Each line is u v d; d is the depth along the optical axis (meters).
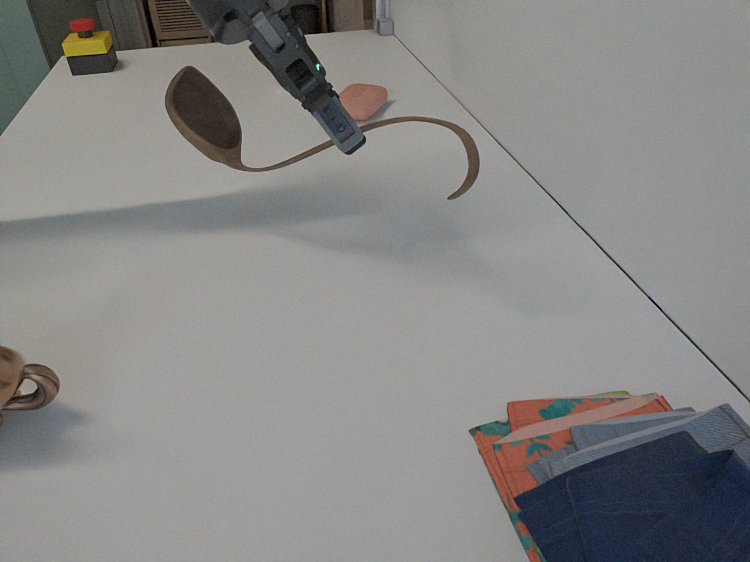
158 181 0.672
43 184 0.675
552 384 0.402
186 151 0.737
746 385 0.386
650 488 0.306
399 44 1.105
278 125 0.797
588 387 0.399
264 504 0.335
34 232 0.588
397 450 0.362
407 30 1.062
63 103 0.897
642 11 0.432
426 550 0.310
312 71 0.407
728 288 0.389
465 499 0.334
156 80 0.974
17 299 0.499
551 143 0.597
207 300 0.490
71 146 0.761
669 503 0.299
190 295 0.496
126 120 0.830
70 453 0.368
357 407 0.391
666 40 0.412
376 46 1.099
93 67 1.007
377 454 0.360
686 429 0.344
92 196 0.647
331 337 0.448
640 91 0.448
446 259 0.527
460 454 0.358
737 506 0.291
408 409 0.388
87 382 0.417
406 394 0.399
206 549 0.314
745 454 0.327
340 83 0.932
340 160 0.702
